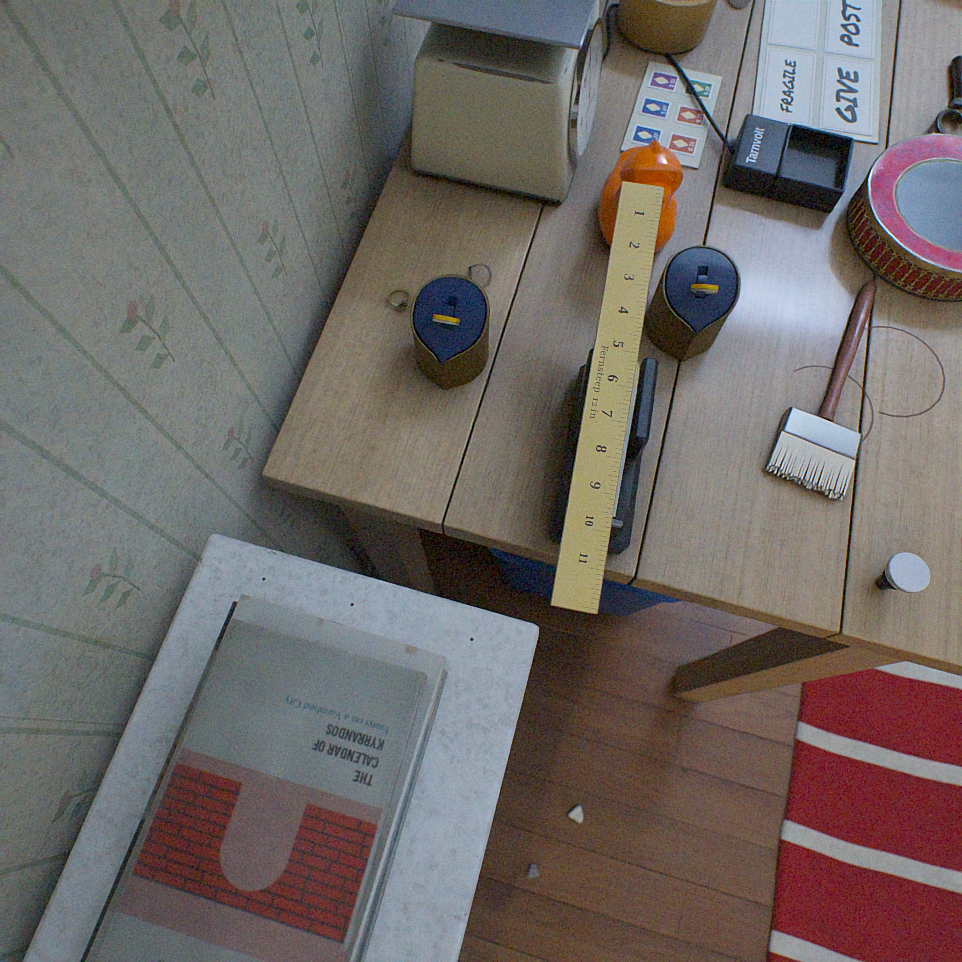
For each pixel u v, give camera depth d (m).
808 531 0.522
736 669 0.911
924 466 0.541
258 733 0.350
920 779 1.152
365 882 0.330
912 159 0.607
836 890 1.094
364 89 0.607
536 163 0.593
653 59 0.703
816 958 1.062
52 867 0.444
